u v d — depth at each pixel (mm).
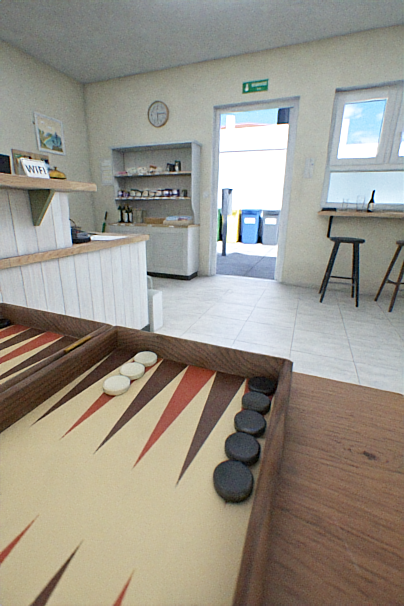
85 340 336
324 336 2153
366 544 166
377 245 3086
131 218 3903
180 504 181
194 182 3467
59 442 228
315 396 298
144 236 1883
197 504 181
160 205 3932
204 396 287
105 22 2567
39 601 135
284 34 2710
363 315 2590
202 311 2643
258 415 252
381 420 264
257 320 2448
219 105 3302
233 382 311
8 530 165
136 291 1914
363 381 1590
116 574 146
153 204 3969
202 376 321
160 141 3690
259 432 234
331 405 284
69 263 1334
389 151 2896
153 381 311
